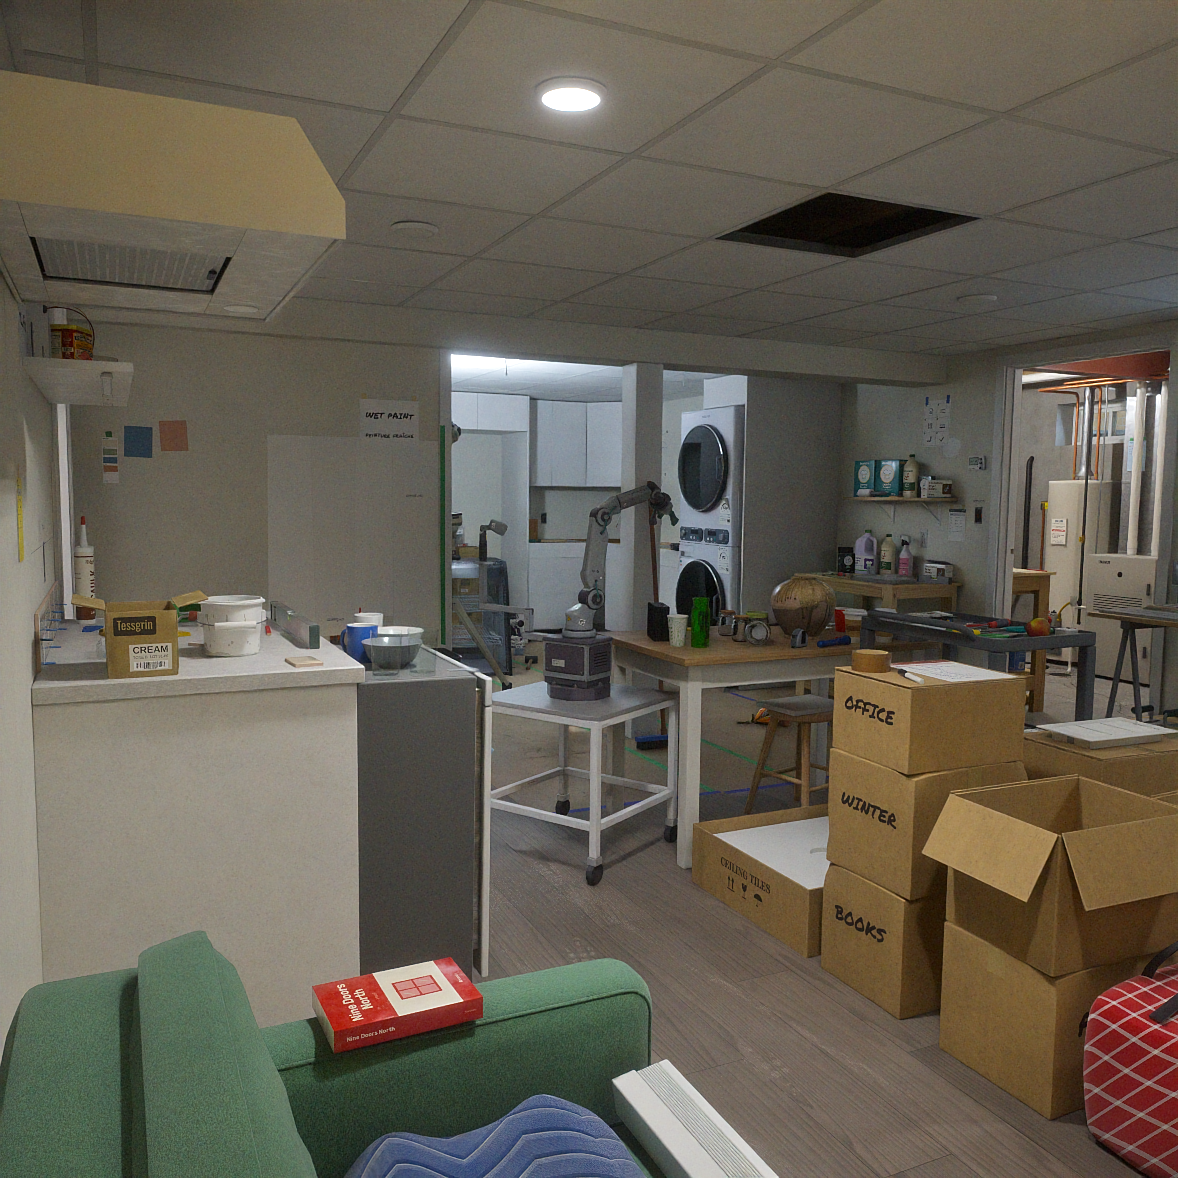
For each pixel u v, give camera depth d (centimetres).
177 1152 75.7
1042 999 211.0
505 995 139.8
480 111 224.2
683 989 264.6
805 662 365.2
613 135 238.3
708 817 406.5
